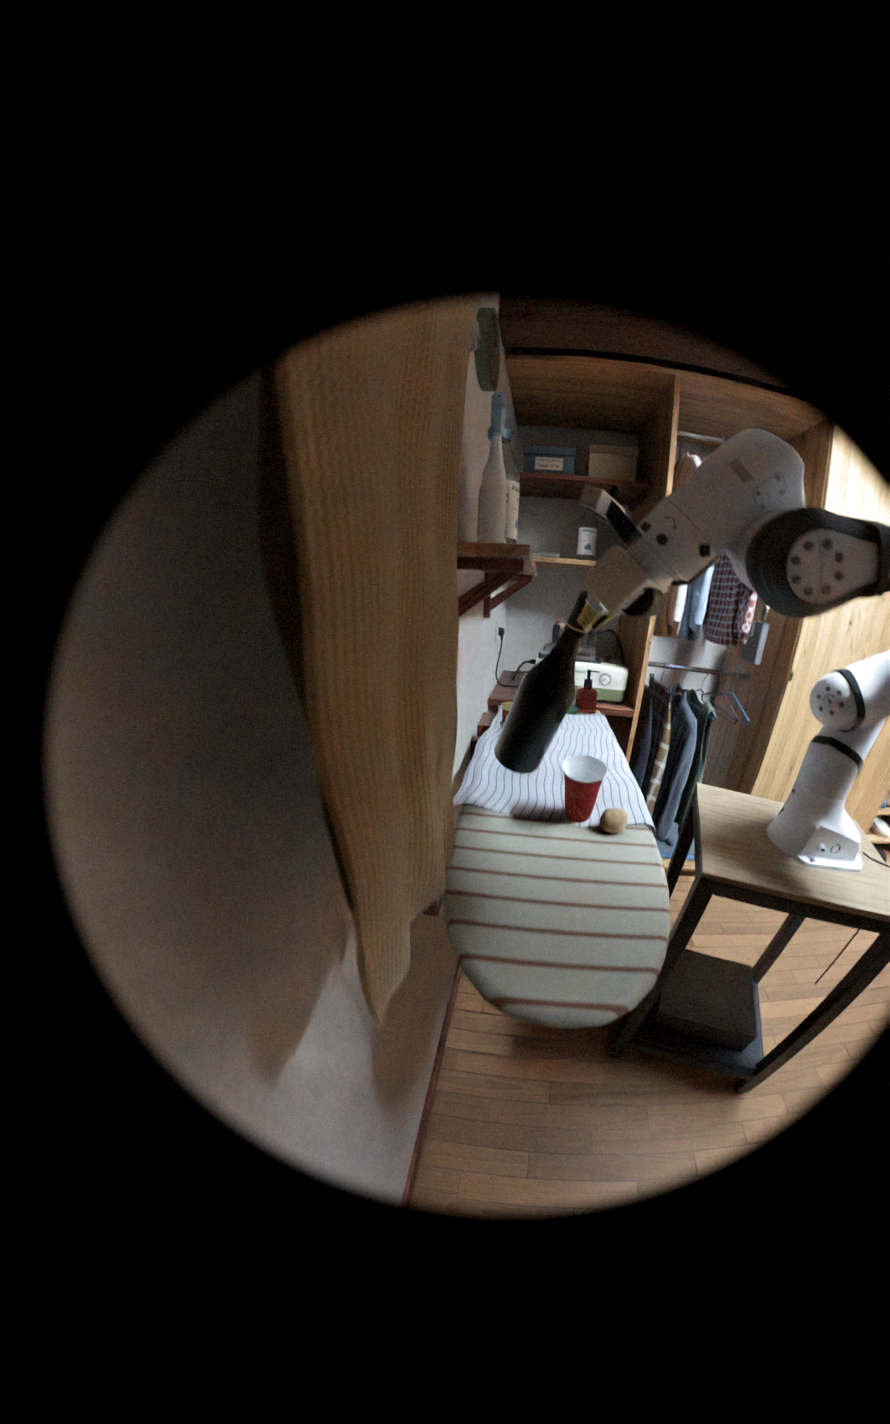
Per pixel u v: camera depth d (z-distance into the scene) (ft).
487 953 1.331
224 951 0.635
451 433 0.749
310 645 0.384
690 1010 2.867
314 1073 0.947
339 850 0.661
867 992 3.426
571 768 2.161
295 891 0.912
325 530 0.353
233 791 0.675
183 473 0.425
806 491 3.418
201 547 0.506
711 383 2.852
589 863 1.850
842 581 0.786
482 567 1.991
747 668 5.078
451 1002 3.461
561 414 4.161
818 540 0.752
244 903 0.708
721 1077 2.837
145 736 0.460
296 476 0.298
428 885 0.940
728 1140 2.276
